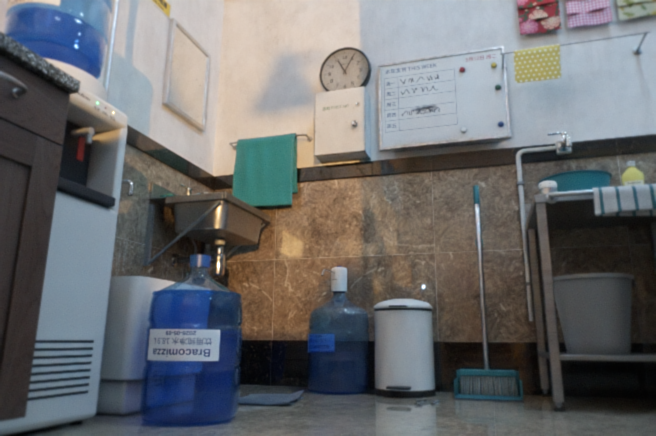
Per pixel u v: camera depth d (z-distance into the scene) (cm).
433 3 265.4
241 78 290.9
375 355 211.2
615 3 237.2
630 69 228.4
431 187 241.3
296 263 252.9
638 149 217.1
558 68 222.5
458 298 226.1
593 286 173.2
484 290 213.9
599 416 151.6
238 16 301.9
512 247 224.2
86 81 138.5
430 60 256.8
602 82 230.8
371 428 129.0
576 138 228.6
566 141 211.5
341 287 224.1
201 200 215.5
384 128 255.8
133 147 215.4
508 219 227.5
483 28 253.9
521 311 217.2
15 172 102.7
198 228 216.5
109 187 146.3
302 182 262.0
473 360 218.0
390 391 199.4
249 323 253.1
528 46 244.9
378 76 263.0
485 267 225.7
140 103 224.8
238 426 130.4
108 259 140.8
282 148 262.5
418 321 204.7
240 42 297.0
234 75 292.9
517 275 221.0
